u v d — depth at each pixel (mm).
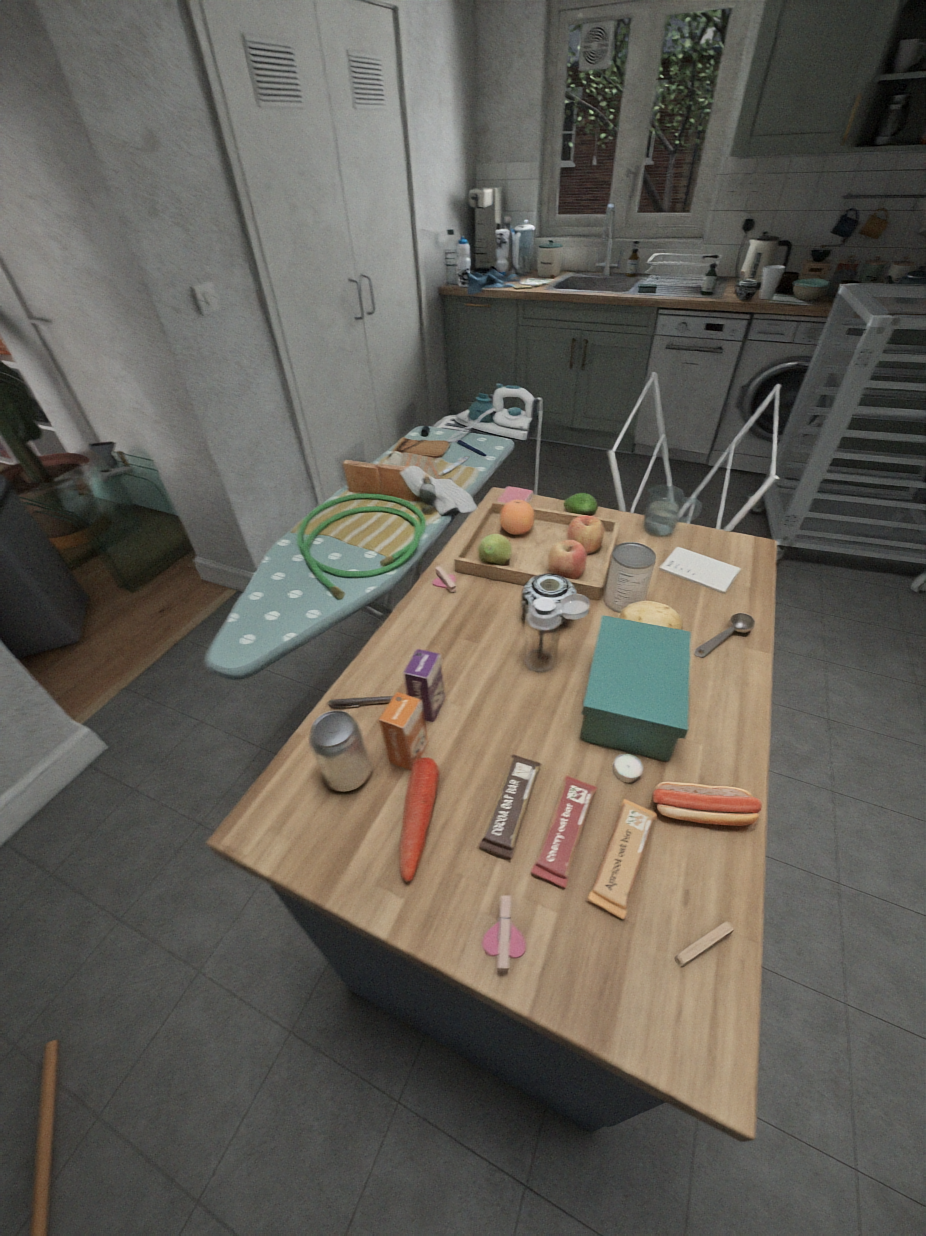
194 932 1424
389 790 724
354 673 886
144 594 2525
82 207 1528
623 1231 1008
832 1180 1045
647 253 3112
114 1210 1055
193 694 2048
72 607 2307
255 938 1407
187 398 1850
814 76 2245
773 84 2306
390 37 2278
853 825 1565
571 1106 987
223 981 1338
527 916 601
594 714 714
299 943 1394
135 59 1434
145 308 1670
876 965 1306
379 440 3001
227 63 1666
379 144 2385
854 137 2313
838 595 2317
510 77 2880
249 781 1757
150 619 2388
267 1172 1085
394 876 639
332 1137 1120
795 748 1764
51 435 3387
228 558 2403
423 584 1055
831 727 1819
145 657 2209
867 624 2179
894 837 1535
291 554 1204
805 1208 1020
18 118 1433
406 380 3099
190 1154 1110
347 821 694
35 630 2169
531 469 3300
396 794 719
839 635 2139
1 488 2023
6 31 1295
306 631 1015
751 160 2688
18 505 2112
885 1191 1032
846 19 2118
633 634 804
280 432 2281
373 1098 1163
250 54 1723
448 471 1463
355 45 2114
